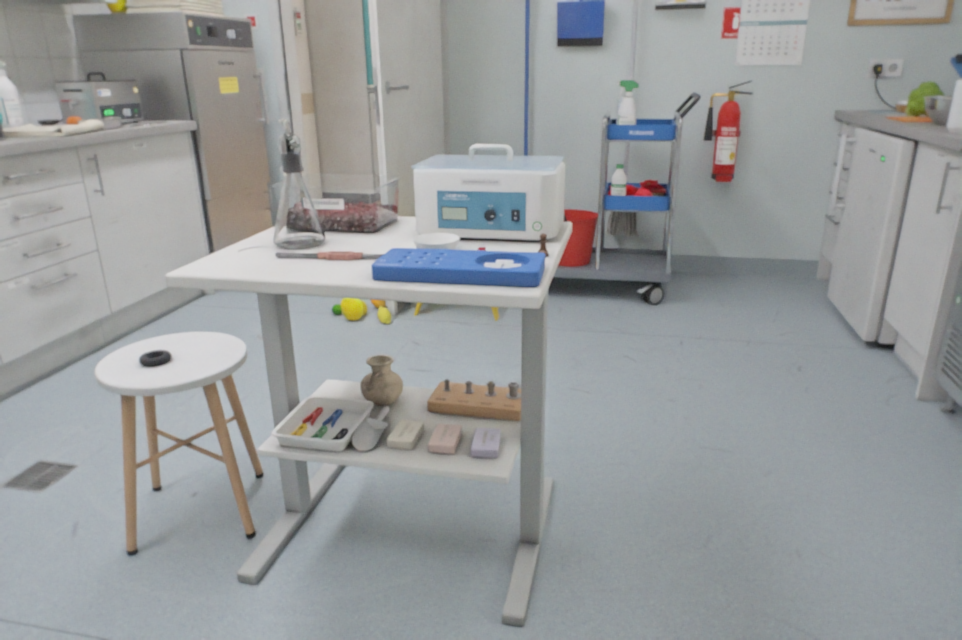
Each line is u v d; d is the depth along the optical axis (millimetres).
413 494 1923
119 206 2956
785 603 1516
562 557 1668
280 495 1927
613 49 3638
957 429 2223
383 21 2920
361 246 1502
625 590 1560
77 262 2750
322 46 5715
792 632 1438
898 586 1560
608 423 2291
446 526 1787
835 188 3158
